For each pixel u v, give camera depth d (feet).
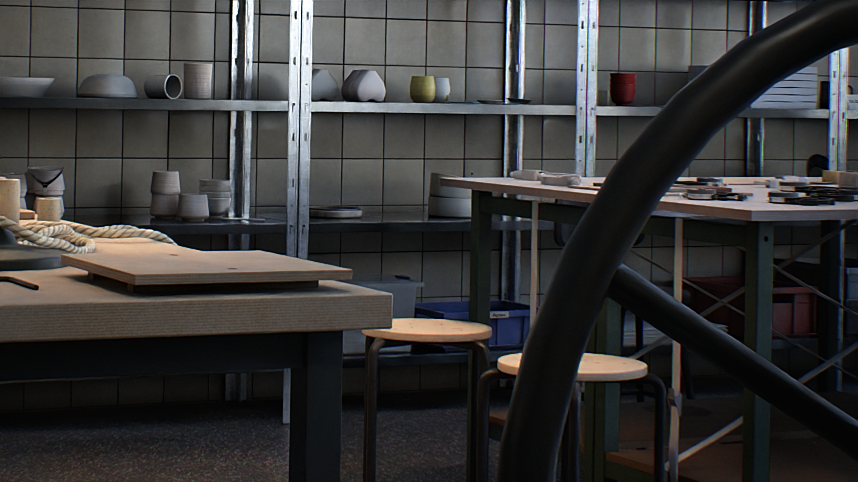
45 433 19.024
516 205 15.810
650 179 2.529
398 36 21.906
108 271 6.524
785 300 22.904
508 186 15.532
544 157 22.680
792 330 22.371
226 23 21.077
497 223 20.716
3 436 18.821
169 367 6.387
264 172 21.273
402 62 21.930
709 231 13.521
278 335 6.541
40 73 20.254
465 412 20.727
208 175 21.011
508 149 22.444
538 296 22.669
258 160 21.243
